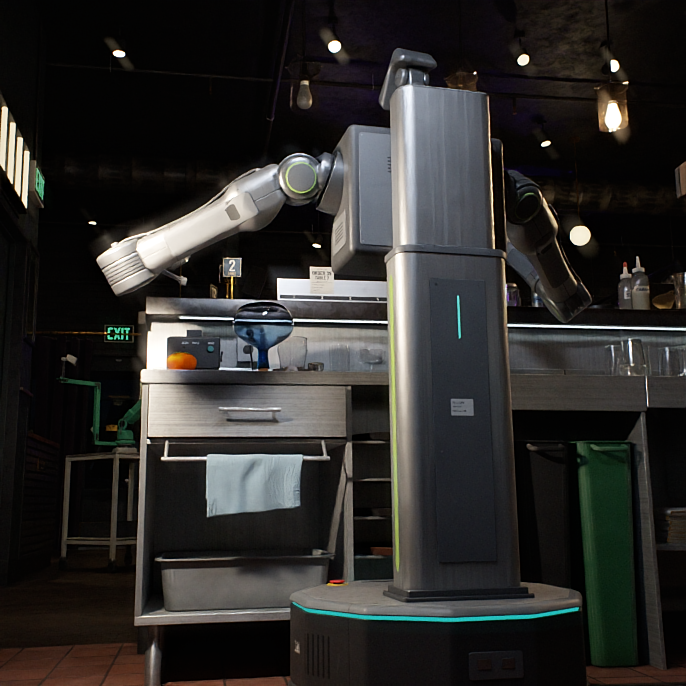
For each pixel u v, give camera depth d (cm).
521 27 582.7
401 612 148.7
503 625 148.3
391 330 170.7
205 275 1003.1
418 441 161.5
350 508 222.3
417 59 197.2
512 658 147.5
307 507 272.5
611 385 238.6
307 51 609.3
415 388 163.3
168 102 684.2
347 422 226.1
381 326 288.4
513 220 203.4
